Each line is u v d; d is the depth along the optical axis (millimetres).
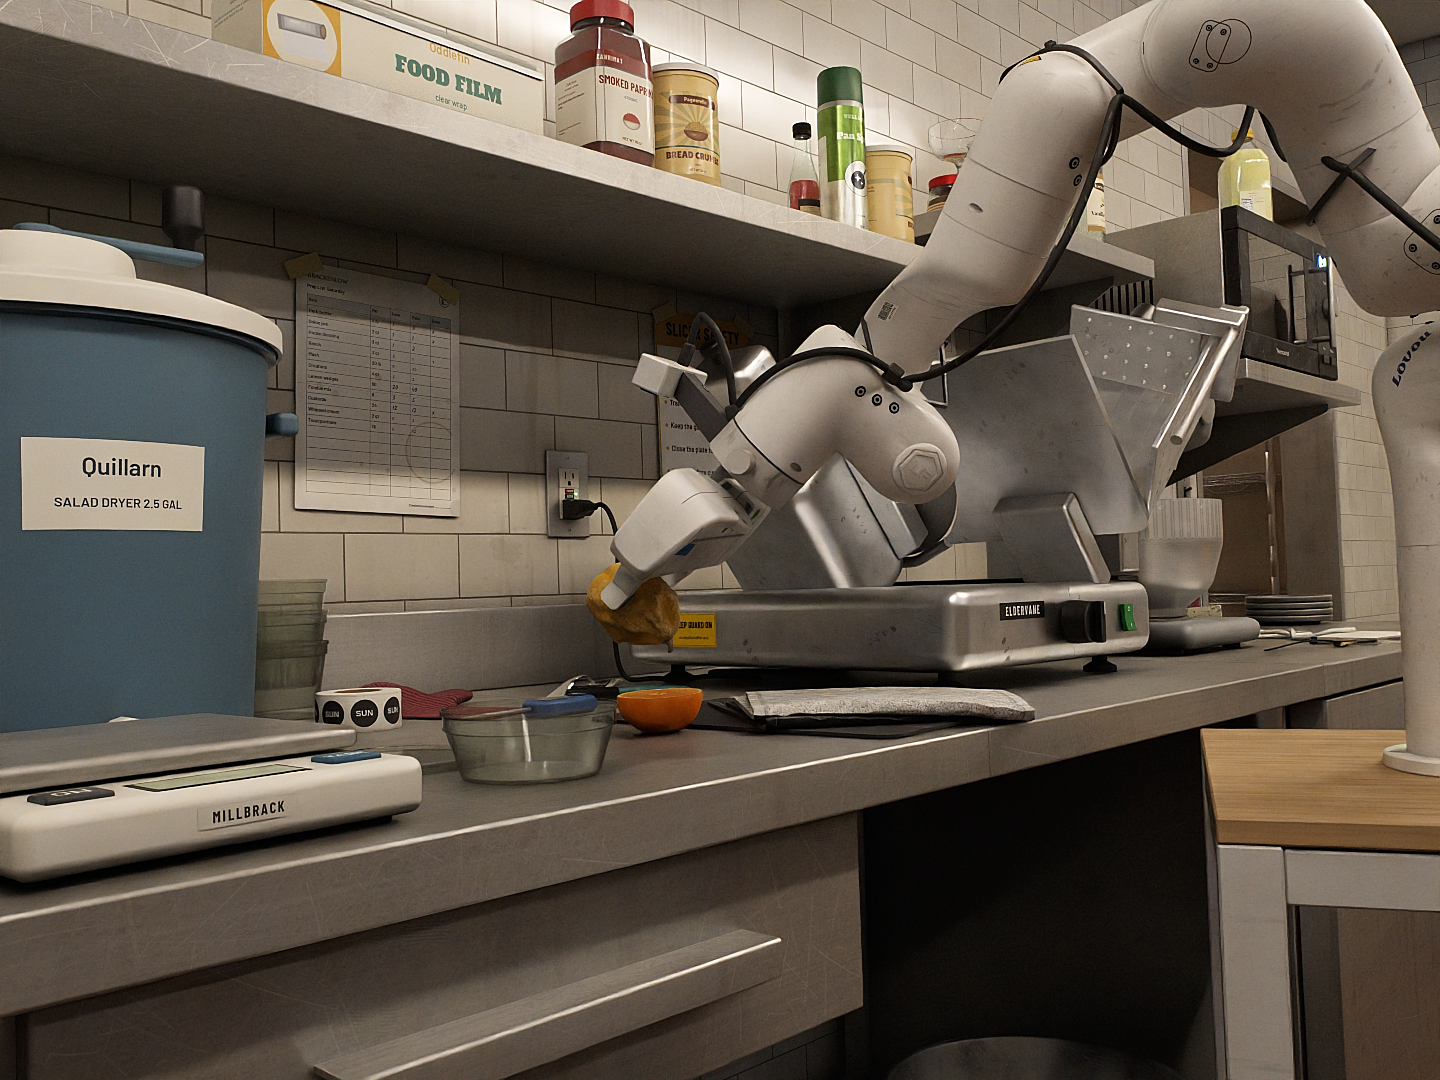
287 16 1157
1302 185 865
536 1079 700
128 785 602
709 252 1653
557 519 1670
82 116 1125
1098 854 1755
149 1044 553
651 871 769
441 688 1507
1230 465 4622
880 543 1605
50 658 833
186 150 1218
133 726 747
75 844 543
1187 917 1667
